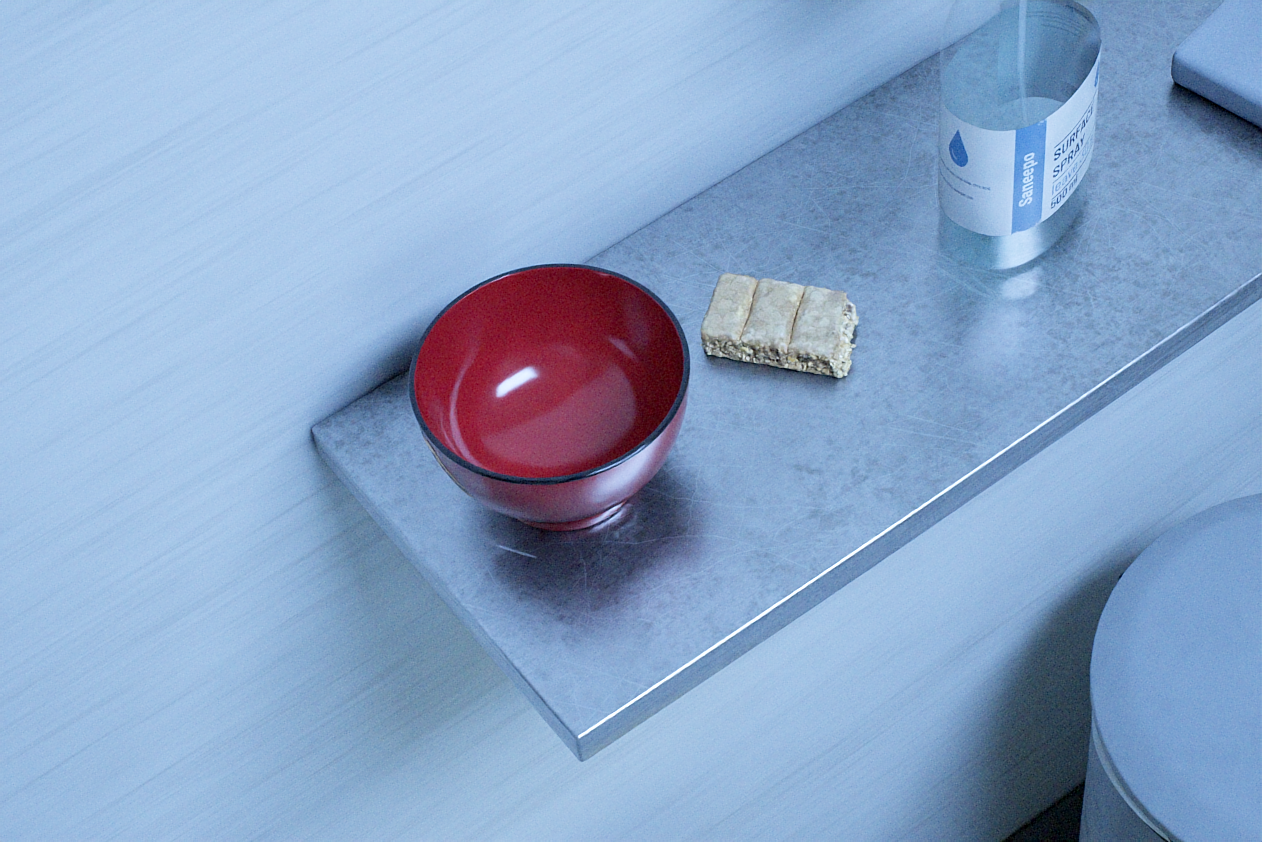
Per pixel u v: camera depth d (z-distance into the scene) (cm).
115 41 92.1
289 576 119.3
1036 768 192.4
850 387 111.5
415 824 140.8
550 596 106.1
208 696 121.3
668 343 106.9
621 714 102.5
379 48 100.8
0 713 112.4
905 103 122.1
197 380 106.7
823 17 117.2
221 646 119.5
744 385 112.1
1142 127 119.8
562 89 109.2
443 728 136.2
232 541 115.0
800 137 121.3
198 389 107.1
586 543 107.6
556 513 103.2
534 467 108.7
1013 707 182.0
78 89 92.4
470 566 107.4
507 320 109.6
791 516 107.5
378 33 100.3
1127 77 122.0
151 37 93.0
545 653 104.4
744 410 111.3
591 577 106.5
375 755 133.8
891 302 114.3
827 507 107.6
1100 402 111.3
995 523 161.2
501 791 144.3
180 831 127.1
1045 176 110.6
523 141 109.9
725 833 165.8
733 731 157.1
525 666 104.0
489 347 109.8
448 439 107.6
